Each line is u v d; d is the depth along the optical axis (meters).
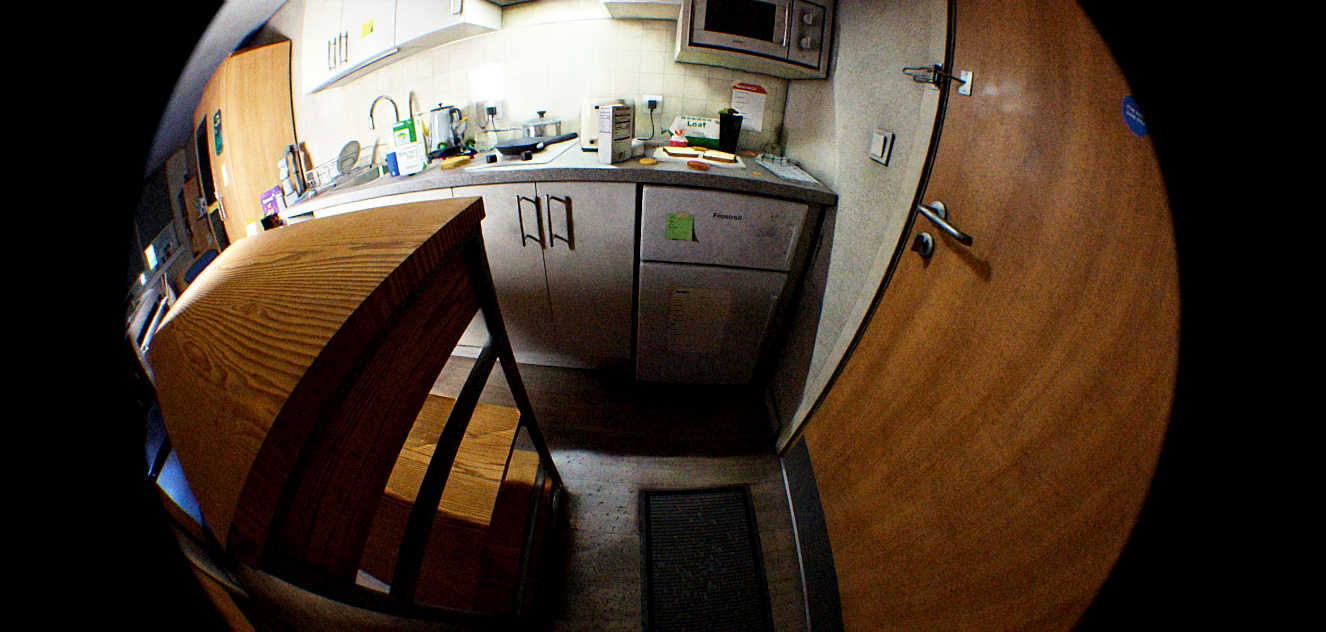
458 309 0.430
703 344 1.217
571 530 0.883
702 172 0.837
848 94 0.700
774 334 1.250
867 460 0.626
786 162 1.006
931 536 0.353
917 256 0.525
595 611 0.673
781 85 1.109
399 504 0.468
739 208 0.888
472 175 0.819
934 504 0.378
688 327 1.166
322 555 0.120
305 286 0.215
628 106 0.814
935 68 0.325
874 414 0.636
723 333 1.182
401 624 0.463
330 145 1.139
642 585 0.752
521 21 0.932
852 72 0.652
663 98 1.183
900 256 0.585
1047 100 0.128
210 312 0.150
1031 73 0.134
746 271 1.022
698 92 1.161
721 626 0.637
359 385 0.227
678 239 0.956
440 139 1.050
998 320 0.315
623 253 1.023
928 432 0.450
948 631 0.183
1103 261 0.101
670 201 0.883
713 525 0.918
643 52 1.055
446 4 0.642
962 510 0.306
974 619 0.149
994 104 0.245
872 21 0.486
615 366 1.443
